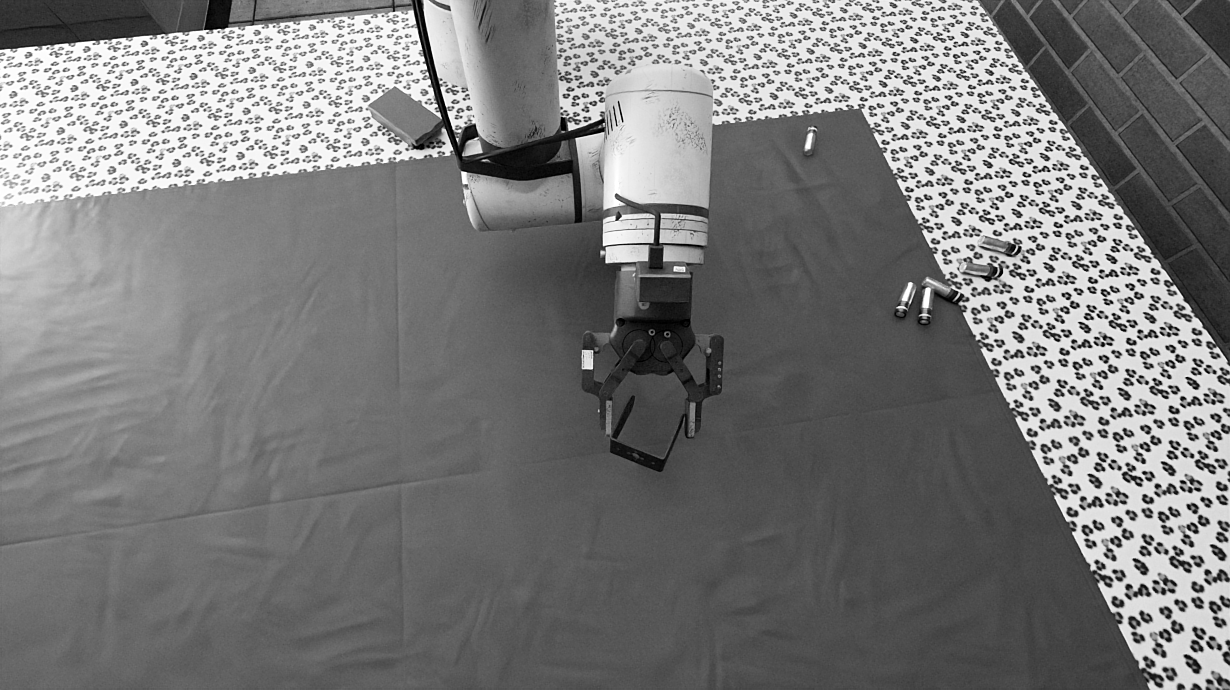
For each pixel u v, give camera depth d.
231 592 0.555
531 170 0.543
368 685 0.522
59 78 0.857
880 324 0.685
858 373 0.657
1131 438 0.627
